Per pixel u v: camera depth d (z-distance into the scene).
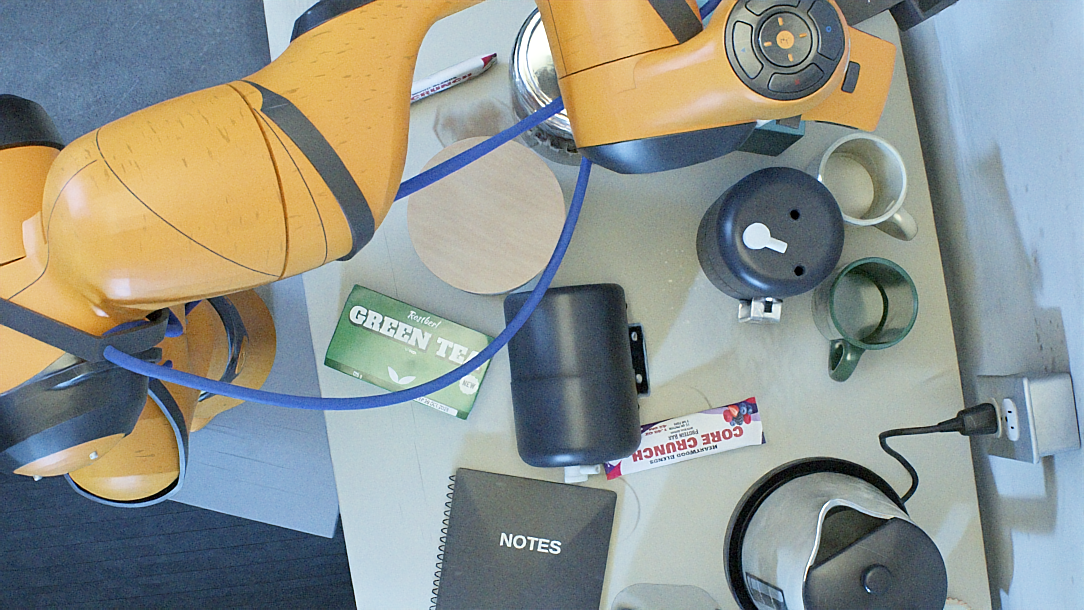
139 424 1.007
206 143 0.659
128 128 0.661
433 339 1.193
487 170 1.101
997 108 1.090
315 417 1.389
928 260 1.268
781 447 1.261
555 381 1.152
